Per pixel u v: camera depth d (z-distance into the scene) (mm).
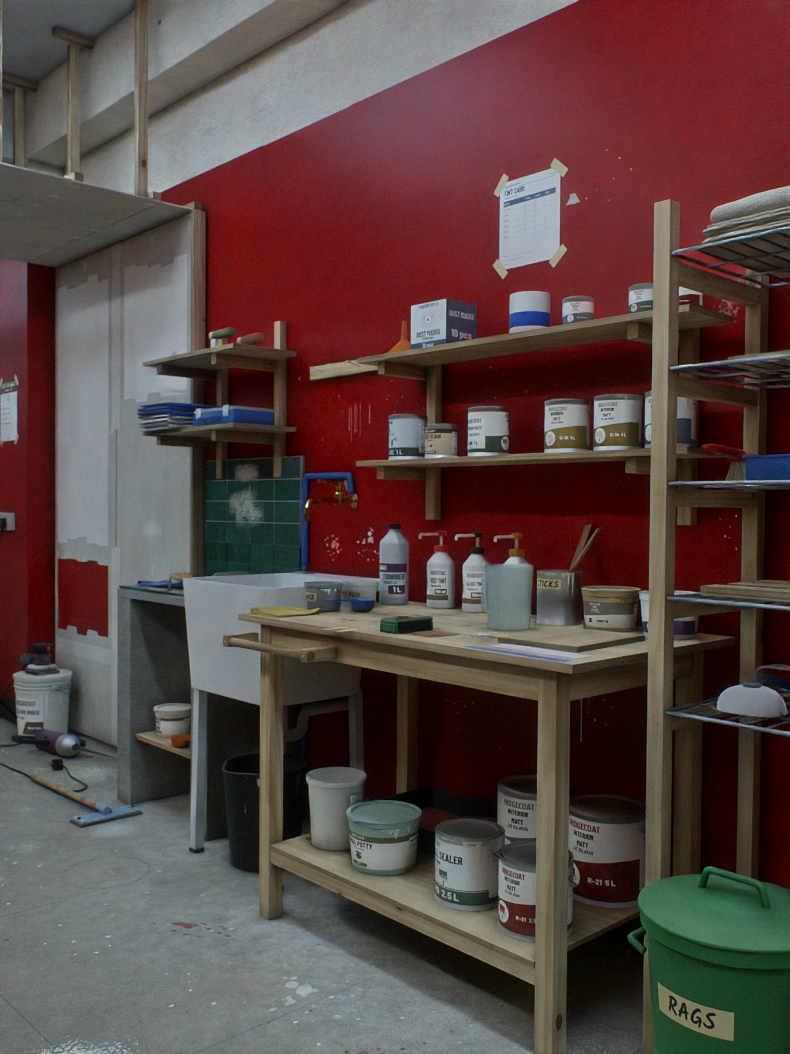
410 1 2992
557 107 2585
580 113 2531
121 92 3980
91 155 4580
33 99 4621
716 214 1854
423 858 2473
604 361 2484
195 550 3843
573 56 2546
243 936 2473
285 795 2904
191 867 2942
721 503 2030
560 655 1910
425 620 2272
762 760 2185
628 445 2257
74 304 4609
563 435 2369
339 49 3243
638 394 2412
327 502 3126
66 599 4705
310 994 2182
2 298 4923
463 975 2276
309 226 3370
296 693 2794
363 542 3175
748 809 2151
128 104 4042
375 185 3118
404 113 3016
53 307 4784
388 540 2858
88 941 2438
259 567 3571
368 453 3156
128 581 4245
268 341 3554
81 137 4409
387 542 2856
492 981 2249
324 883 2400
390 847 2345
